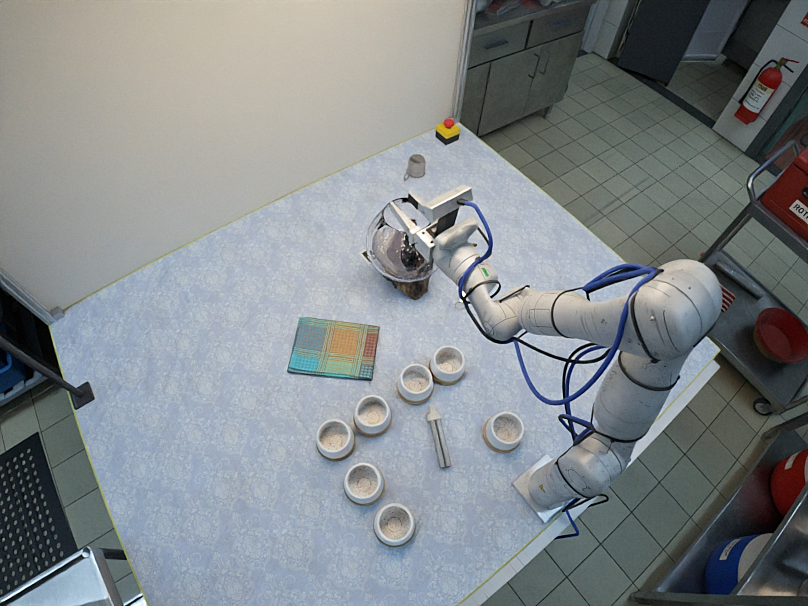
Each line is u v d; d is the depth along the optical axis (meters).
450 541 0.973
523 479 1.033
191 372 1.170
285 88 1.212
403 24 1.283
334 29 1.163
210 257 1.373
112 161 1.047
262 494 1.015
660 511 1.732
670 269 0.465
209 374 1.169
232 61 1.058
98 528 1.630
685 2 2.873
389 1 1.194
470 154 1.658
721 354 2.130
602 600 1.556
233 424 1.100
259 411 1.121
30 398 1.901
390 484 1.038
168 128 1.083
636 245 2.491
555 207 1.527
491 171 1.612
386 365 1.199
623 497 1.765
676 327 0.424
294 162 1.437
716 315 0.449
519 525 0.993
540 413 1.138
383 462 1.065
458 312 1.292
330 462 1.060
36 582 0.810
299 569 0.932
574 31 2.459
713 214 2.659
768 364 1.916
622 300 0.475
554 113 3.133
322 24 1.130
